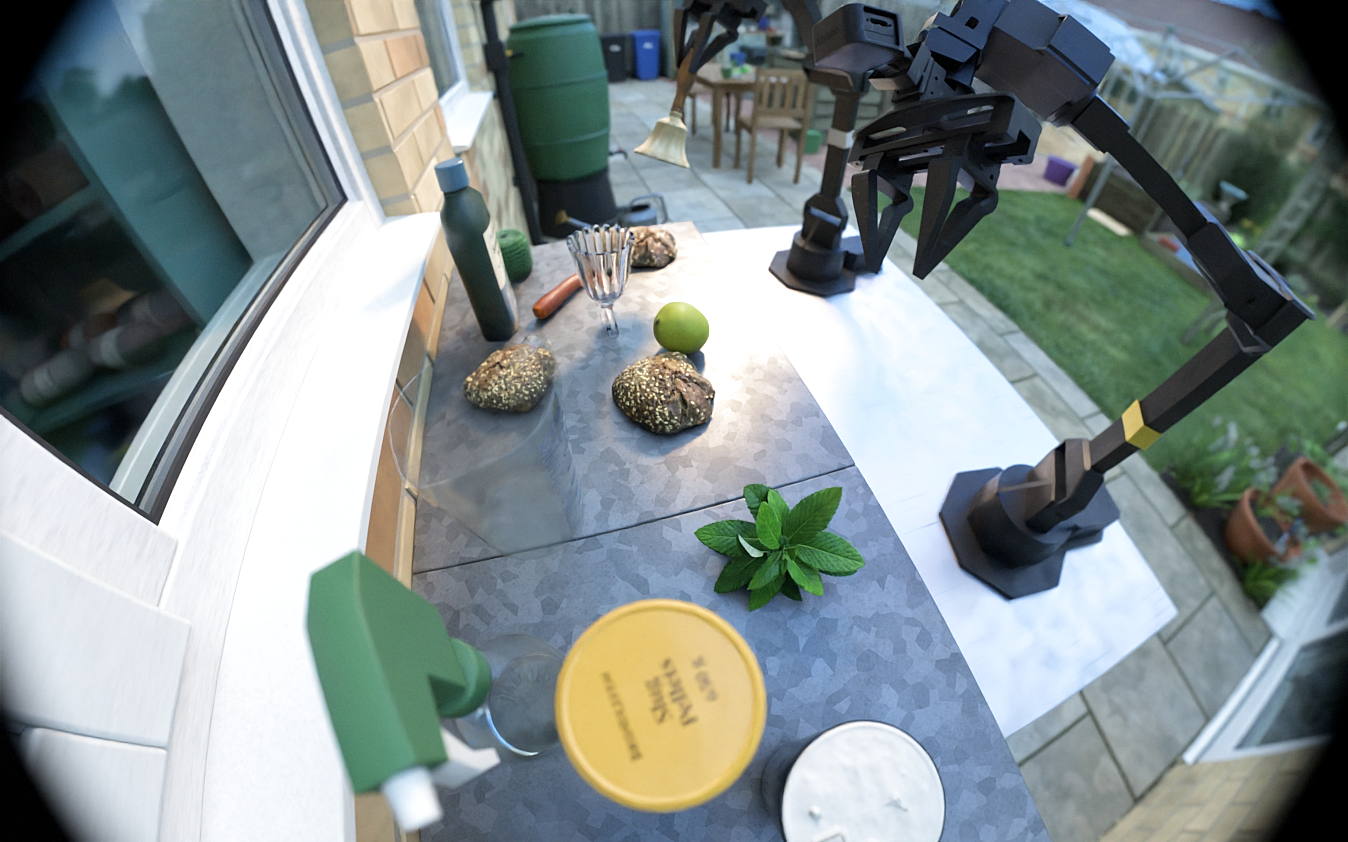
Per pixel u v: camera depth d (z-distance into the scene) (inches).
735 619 13.52
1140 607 17.14
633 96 228.29
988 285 88.65
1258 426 58.71
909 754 6.84
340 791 6.18
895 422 26.30
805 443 18.04
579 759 5.30
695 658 6.27
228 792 5.39
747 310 24.05
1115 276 95.69
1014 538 18.17
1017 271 93.51
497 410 19.21
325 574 4.93
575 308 24.54
